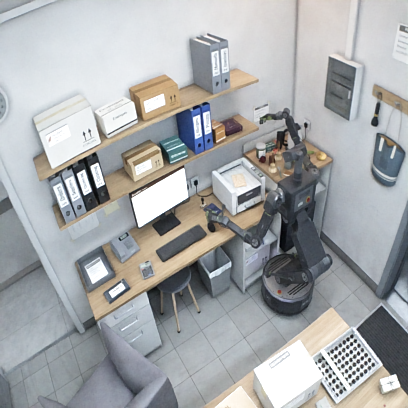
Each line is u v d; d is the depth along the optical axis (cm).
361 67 219.9
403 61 190.7
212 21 223.2
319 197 334.8
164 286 286.3
